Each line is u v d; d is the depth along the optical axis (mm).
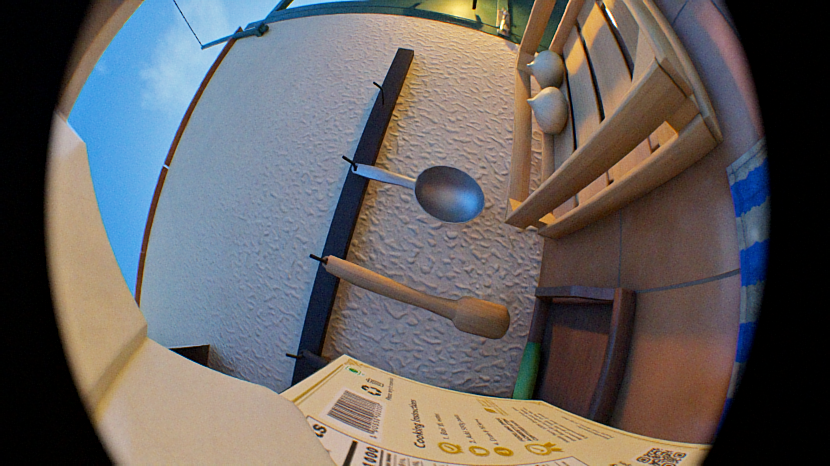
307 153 440
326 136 447
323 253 354
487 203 390
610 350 112
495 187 397
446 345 334
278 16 634
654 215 113
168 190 467
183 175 472
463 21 529
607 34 170
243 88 530
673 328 65
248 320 357
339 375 73
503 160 409
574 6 237
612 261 166
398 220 392
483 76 467
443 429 53
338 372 75
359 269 317
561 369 191
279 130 465
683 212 76
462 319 288
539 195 221
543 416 69
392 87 432
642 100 72
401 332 344
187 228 421
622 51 154
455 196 362
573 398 149
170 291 376
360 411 51
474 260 367
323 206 407
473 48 495
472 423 60
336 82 487
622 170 158
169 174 485
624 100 84
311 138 449
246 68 558
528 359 232
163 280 386
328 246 357
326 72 501
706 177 51
